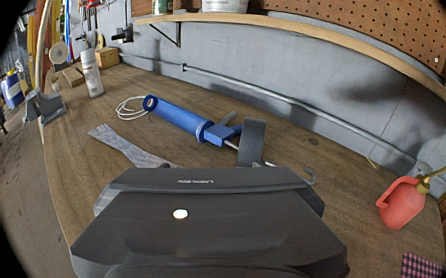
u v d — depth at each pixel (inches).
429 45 6.40
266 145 16.05
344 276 6.83
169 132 16.33
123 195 2.31
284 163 14.38
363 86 13.10
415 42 7.28
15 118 71.27
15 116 73.65
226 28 18.34
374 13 8.49
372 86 12.51
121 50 35.78
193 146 15.09
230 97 23.40
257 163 5.90
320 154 15.66
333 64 13.94
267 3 13.39
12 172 36.81
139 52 31.22
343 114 15.71
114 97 21.81
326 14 11.09
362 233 9.15
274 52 16.86
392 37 8.56
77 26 57.40
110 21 33.02
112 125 16.46
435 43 5.85
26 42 118.93
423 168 6.89
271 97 19.95
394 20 7.64
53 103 16.32
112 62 35.34
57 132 14.43
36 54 41.22
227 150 15.08
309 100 17.35
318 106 17.05
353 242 8.70
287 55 16.23
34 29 33.90
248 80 20.57
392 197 9.46
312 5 11.30
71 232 7.08
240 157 11.58
